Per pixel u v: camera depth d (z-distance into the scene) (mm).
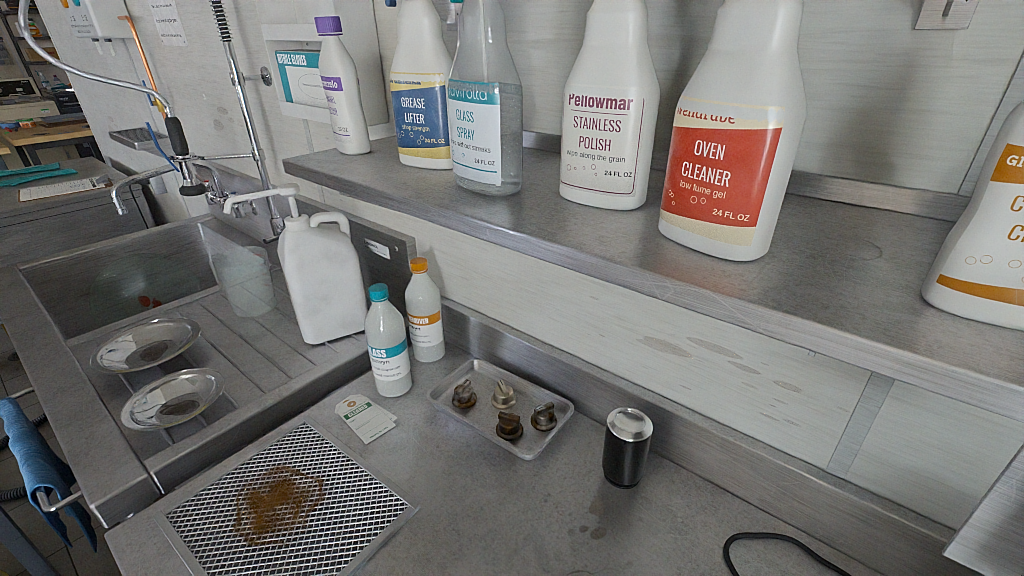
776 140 321
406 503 692
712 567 612
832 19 445
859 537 605
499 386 868
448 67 563
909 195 450
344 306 1037
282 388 906
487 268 909
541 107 690
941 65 411
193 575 602
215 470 755
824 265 365
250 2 1080
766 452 651
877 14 425
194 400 892
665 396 751
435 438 808
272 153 1307
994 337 280
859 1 429
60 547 1570
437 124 583
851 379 561
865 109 456
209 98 1434
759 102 317
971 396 258
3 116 4360
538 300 853
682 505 691
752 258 366
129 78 1850
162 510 684
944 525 557
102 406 870
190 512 681
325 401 891
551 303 834
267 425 878
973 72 401
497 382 924
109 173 2274
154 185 2078
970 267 286
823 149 490
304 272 959
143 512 691
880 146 459
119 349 1017
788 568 610
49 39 6526
